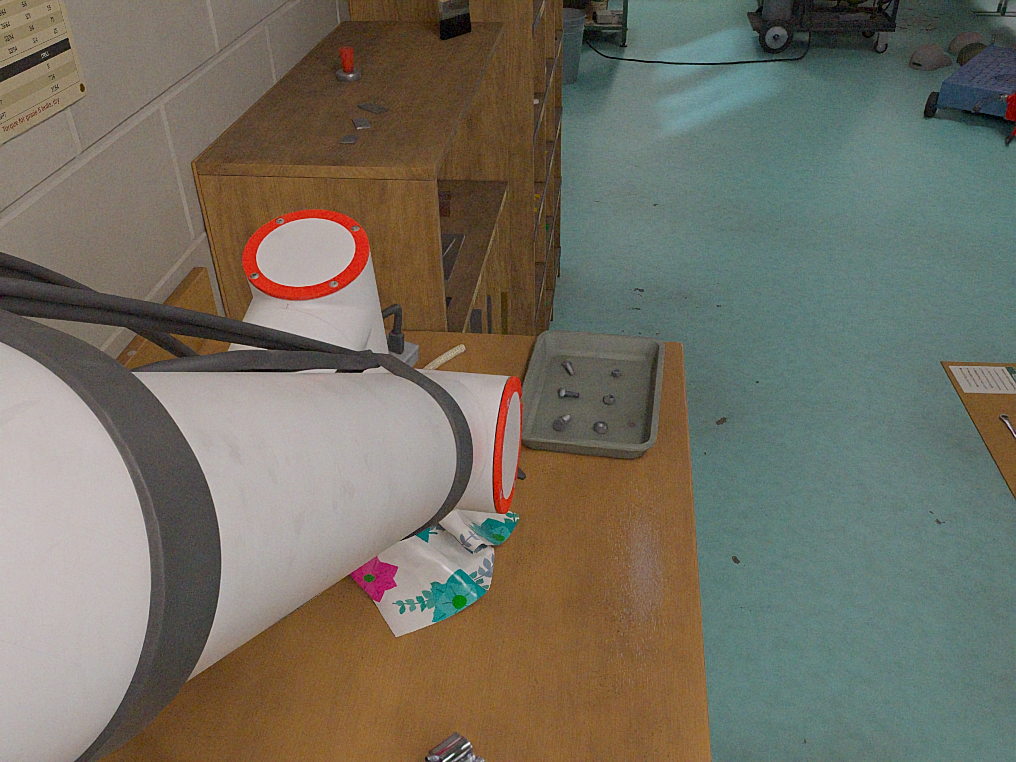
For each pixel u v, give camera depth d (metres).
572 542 0.956
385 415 0.326
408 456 0.332
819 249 3.449
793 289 3.203
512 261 2.255
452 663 0.833
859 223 3.626
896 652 1.926
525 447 1.087
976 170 4.040
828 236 3.537
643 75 5.296
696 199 3.849
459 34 1.789
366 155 1.276
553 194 2.802
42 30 0.930
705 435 2.541
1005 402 2.630
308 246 0.579
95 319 0.278
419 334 1.302
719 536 2.217
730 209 3.760
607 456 1.064
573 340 1.242
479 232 1.845
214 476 0.190
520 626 0.866
